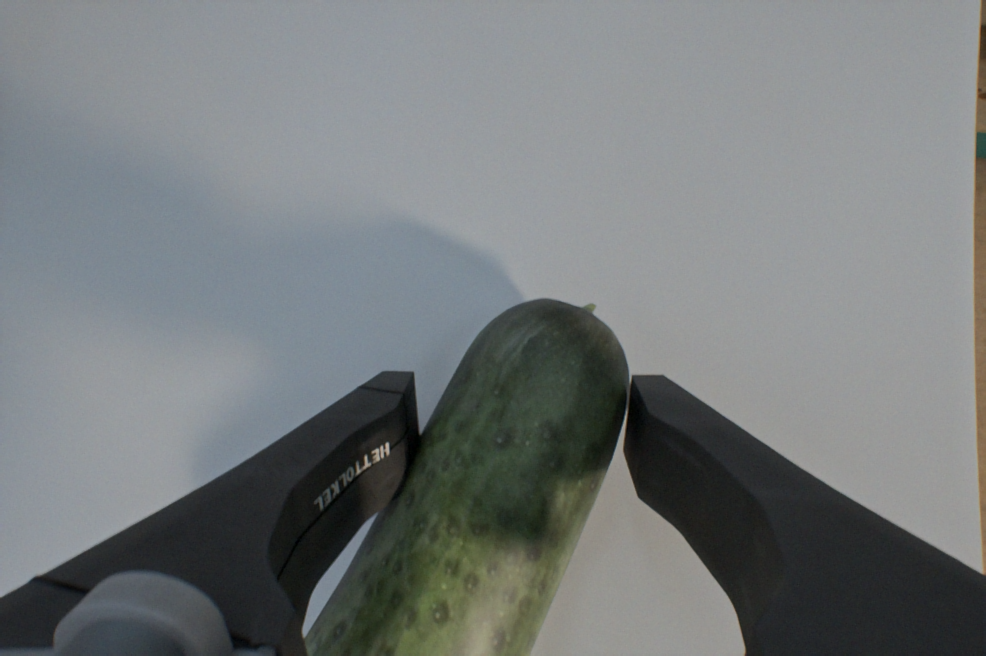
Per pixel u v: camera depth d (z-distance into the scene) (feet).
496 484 0.356
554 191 0.644
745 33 0.715
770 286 0.566
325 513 0.311
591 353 0.391
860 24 0.699
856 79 0.665
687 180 0.631
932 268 0.556
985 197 3.371
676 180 0.632
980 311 3.088
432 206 0.654
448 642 0.325
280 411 0.567
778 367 0.531
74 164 0.746
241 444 0.557
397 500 0.387
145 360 0.609
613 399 0.398
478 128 0.697
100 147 0.755
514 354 0.396
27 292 0.665
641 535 0.483
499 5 0.789
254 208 0.682
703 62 0.703
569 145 0.670
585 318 0.415
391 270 0.623
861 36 0.691
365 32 0.796
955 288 0.545
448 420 0.398
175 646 0.168
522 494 0.357
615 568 0.474
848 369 0.523
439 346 0.578
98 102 0.792
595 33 0.745
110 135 0.762
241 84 0.778
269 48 0.804
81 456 0.570
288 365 0.588
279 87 0.768
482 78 0.733
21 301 0.660
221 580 0.217
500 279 0.603
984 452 2.793
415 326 0.591
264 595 0.209
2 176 0.749
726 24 0.726
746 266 0.578
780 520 0.249
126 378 0.602
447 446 0.381
